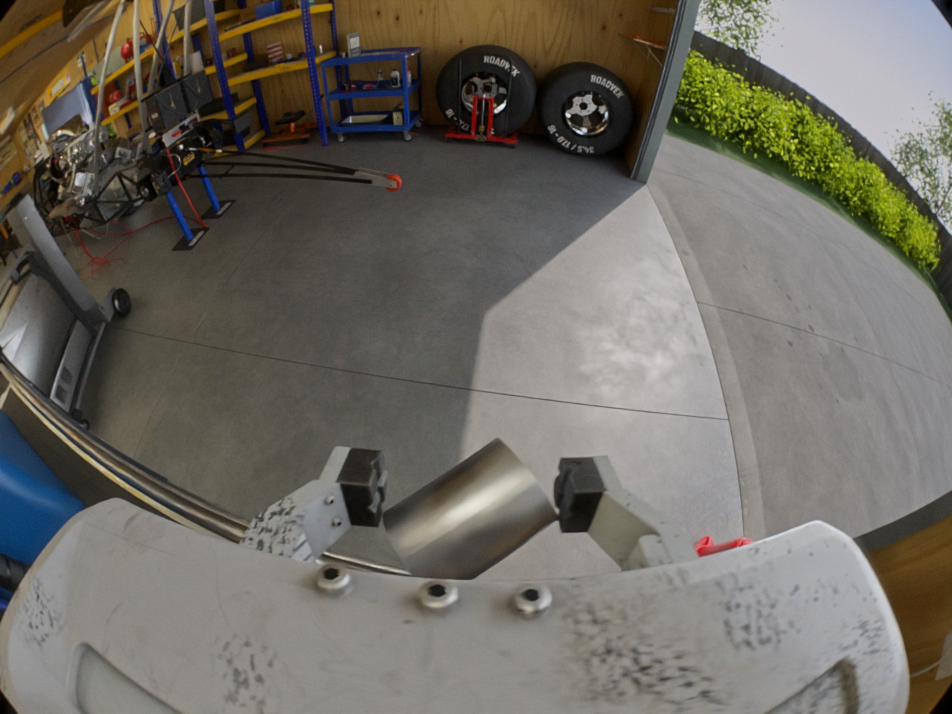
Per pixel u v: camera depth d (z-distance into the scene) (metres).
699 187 2.776
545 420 1.361
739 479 1.208
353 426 1.308
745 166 3.590
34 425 0.247
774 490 1.165
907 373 1.630
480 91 2.621
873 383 1.536
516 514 0.086
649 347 1.592
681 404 1.418
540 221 2.124
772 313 1.822
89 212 1.732
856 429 1.323
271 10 1.672
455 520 0.085
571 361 1.525
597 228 2.129
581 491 0.086
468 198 2.241
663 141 3.480
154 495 0.201
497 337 1.581
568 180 2.496
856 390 1.494
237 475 1.146
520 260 1.889
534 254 1.926
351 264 1.825
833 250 2.627
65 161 1.186
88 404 1.204
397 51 2.350
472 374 1.466
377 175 1.802
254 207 2.203
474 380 1.451
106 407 1.216
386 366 1.469
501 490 0.088
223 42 2.101
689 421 1.370
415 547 0.082
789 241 2.472
